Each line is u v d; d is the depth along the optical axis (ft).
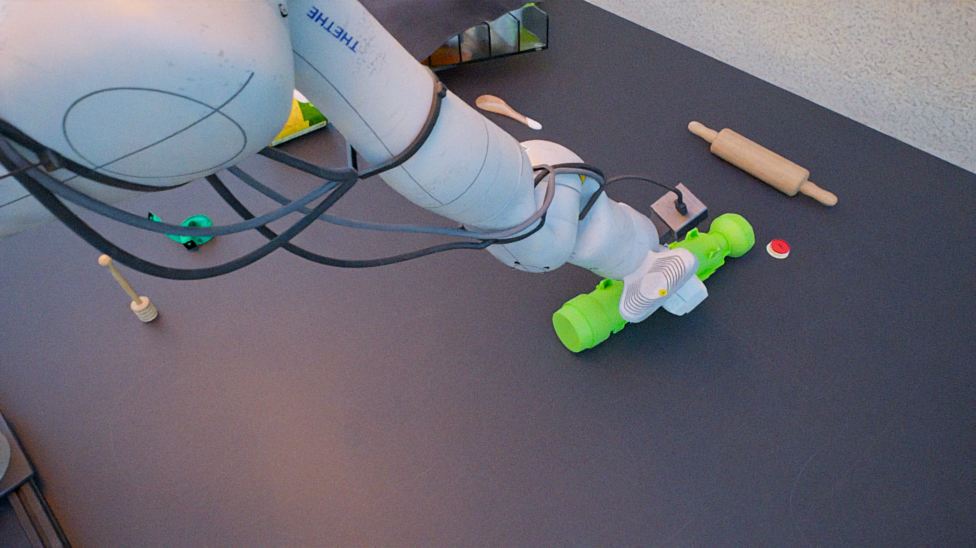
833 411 2.090
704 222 2.668
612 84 3.344
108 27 0.532
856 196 2.786
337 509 1.860
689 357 2.223
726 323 2.322
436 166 1.074
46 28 0.530
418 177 1.085
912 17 3.309
